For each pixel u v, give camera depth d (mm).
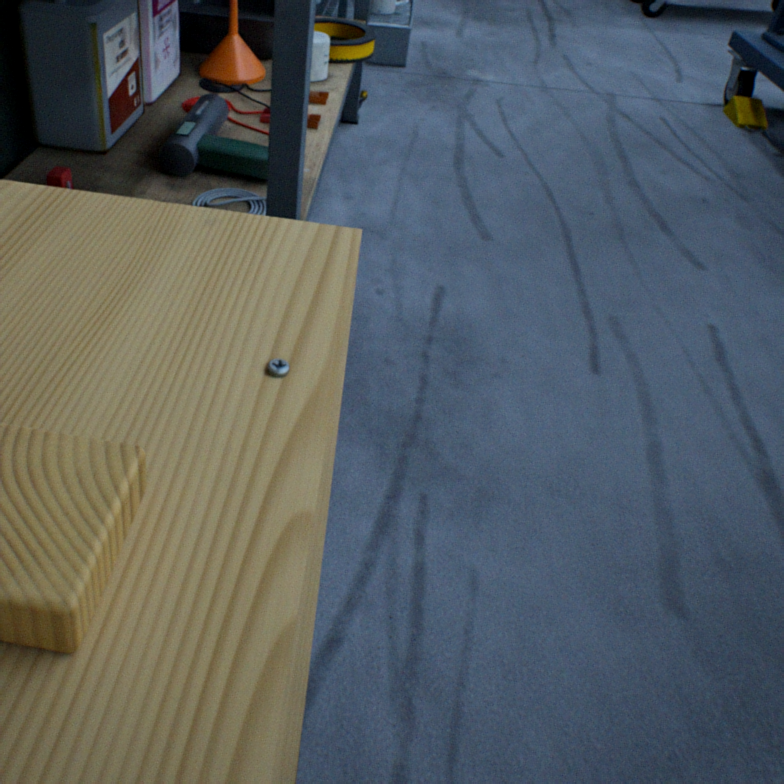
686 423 1167
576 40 3003
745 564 965
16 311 348
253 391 311
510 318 1371
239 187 1122
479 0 3503
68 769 195
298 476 274
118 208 435
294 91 833
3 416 292
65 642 212
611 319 1389
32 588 209
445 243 1587
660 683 832
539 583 915
